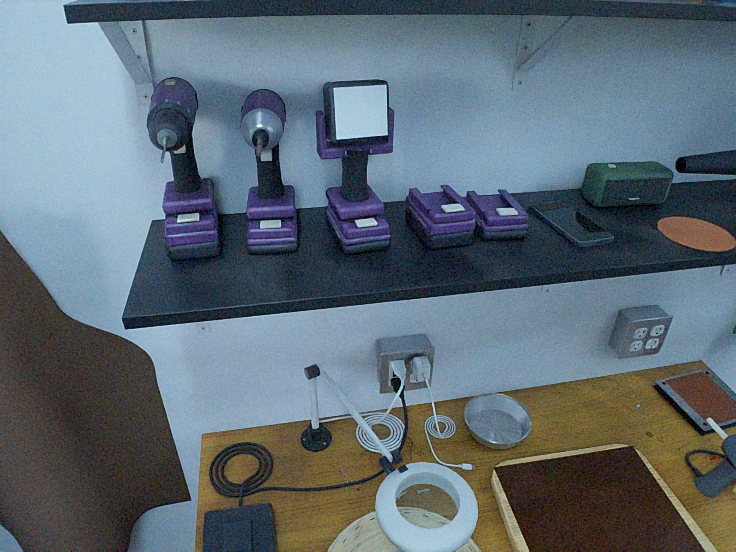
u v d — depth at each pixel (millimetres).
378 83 717
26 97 752
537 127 943
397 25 805
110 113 789
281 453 1134
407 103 874
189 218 745
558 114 938
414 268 767
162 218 895
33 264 890
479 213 846
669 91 956
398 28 808
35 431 885
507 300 1148
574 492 1031
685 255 812
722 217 931
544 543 940
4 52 715
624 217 921
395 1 600
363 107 720
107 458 1111
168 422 1139
